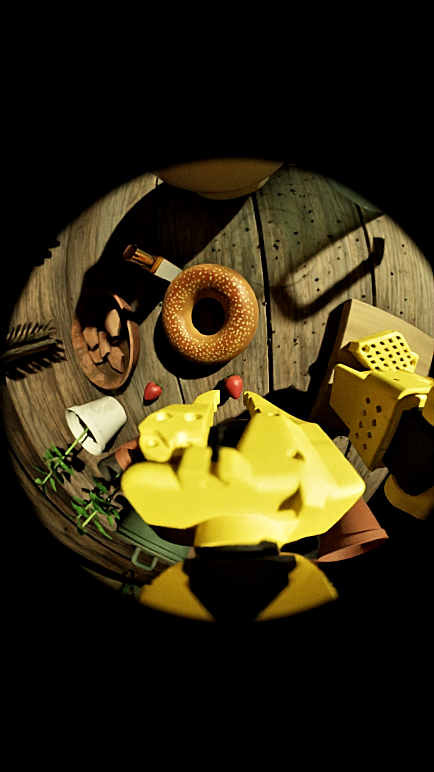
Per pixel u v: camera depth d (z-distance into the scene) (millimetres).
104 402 215
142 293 162
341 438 189
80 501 149
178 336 142
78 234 125
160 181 89
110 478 238
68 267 154
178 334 141
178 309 133
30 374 130
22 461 108
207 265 113
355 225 87
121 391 234
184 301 131
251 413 99
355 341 120
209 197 99
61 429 183
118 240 133
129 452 190
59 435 178
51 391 170
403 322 105
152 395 190
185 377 196
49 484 149
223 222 116
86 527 190
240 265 134
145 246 136
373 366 116
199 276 115
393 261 91
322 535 186
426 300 93
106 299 164
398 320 106
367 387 68
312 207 91
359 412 76
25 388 121
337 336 138
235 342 135
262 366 172
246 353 170
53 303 152
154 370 202
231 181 63
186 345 144
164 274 124
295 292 135
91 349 192
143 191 97
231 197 97
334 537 160
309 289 131
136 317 176
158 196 102
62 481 122
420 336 102
